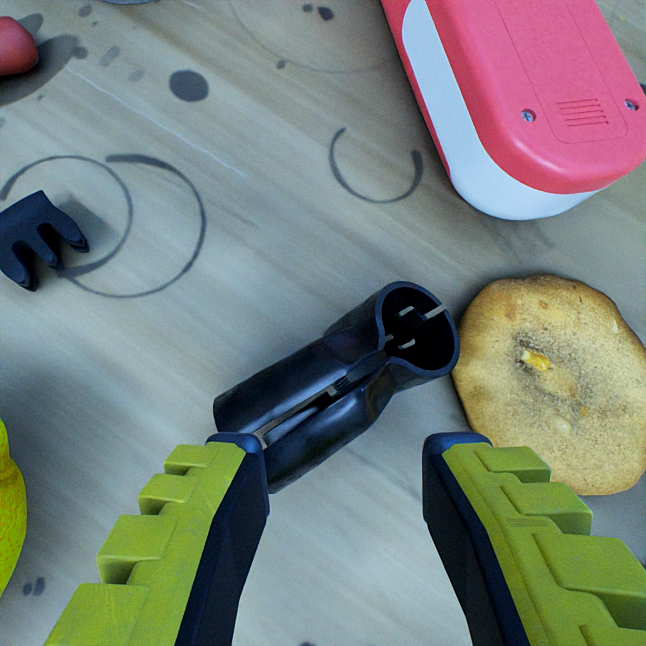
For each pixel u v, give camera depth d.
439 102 0.174
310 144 0.196
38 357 0.162
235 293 0.175
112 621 0.057
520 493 0.070
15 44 0.177
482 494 0.072
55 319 0.166
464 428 0.170
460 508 0.071
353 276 0.182
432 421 0.170
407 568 0.156
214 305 0.173
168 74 0.198
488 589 0.057
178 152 0.189
